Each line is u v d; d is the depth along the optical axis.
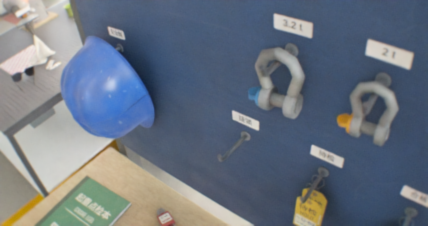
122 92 0.743
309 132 0.562
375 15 0.378
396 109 0.381
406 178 0.472
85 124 0.782
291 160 0.632
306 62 0.489
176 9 0.609
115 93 0.734
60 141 2.200
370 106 0.377
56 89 1.707
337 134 0.523
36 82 1.791
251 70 0.573
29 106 1.617
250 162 0.724
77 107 0.745
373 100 0.384
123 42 0.793
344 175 0.560
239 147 0.720
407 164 0.458
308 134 0.567
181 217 0.953
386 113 0.391
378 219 0.558
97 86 0.718
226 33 0.563
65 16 2.520
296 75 0.455
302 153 0.602
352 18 0.402
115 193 1.024
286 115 0.493
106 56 0.731
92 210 0.980
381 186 0.515
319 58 0.470
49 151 2.134
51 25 2.419
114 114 0.753
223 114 0.693
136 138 1.055
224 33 0.566
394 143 0.457
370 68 0.423
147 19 0.682
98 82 0.718
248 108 0.632
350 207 0.592
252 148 0.692
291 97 0.482
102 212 0.972
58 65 1.906
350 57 0.435
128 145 1.135
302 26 0.459
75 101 0.738
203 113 0.738
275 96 0.507
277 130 0.613
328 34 0.439
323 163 0.579
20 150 1.603
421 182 0.455
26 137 2.269
